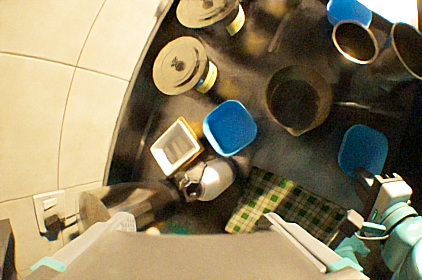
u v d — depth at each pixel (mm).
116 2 229
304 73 274
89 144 359
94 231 71
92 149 373
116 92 360
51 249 334
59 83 231
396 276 74
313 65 290
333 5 230
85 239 62
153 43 341
